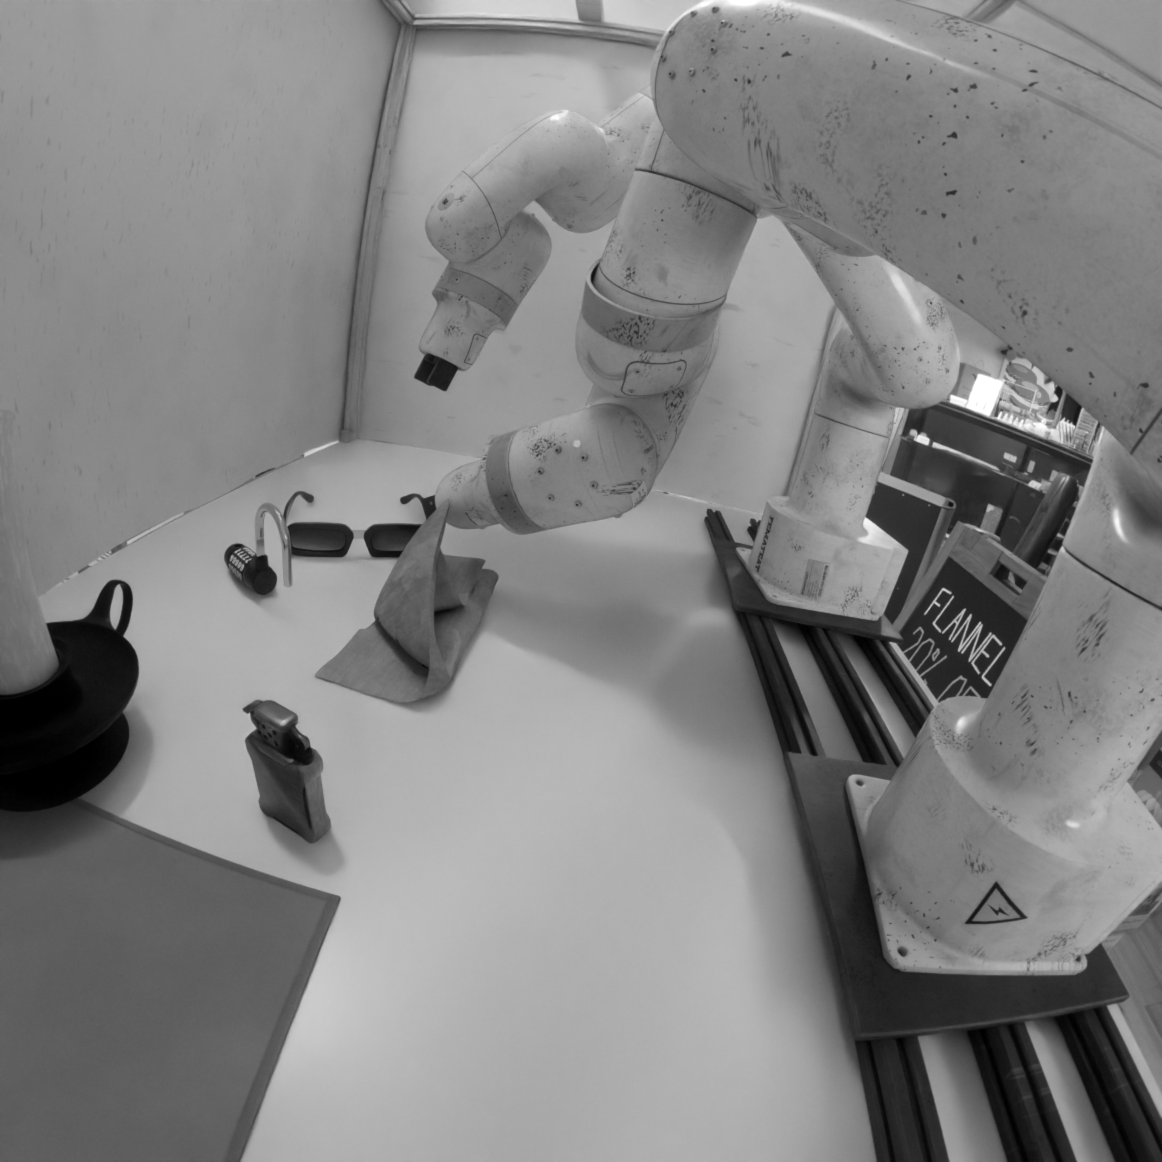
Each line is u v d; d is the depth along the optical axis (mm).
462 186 394
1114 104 63
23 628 195
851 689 408
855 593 512
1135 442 91
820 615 509
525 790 298
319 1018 165
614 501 363
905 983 181
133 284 377
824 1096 157
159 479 491
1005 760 191
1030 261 90
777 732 375
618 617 496
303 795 223
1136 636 143
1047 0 589
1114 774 156
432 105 671
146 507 481
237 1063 138
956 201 97
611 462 350
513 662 407
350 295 786
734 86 128
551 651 429
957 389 4298
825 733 386
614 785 313
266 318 601
